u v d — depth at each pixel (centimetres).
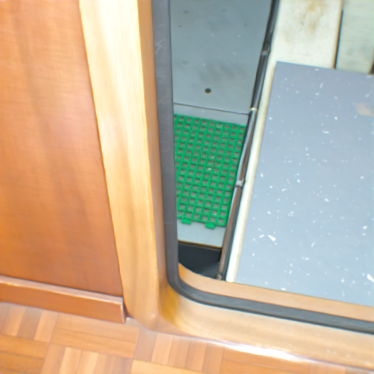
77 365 113.6
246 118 210.7
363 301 140.3
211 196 197.5
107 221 96.6
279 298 117.4
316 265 144.2
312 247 146.2
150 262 100.0
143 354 114.4
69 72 76.0
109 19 67.5
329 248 146.1
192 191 197.7
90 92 77.8
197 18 230.8
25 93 79.9
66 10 69.5
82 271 108.5
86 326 116.8
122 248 98.5
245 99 214.3
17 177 92.7
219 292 118.0
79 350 114.8
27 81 78.3
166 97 81.4
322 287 141.8
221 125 209.5
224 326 115.1
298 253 145.6
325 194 152.5
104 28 68.5
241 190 157.8
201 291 116.3
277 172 155.3
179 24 229.5
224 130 208.1
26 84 78.7
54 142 85.7
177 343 115.3
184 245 190.5
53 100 79.9
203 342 115.4
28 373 113.0
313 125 161.6
